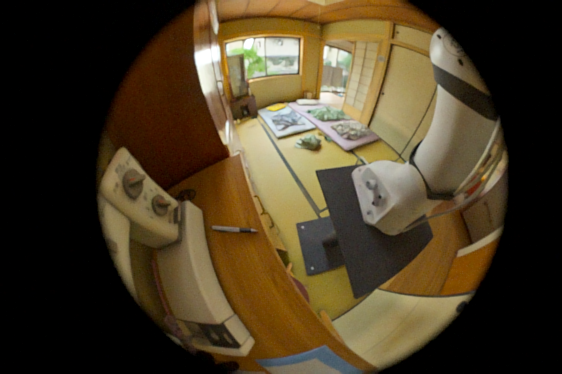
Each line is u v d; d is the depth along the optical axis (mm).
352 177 315
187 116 211
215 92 375
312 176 1259
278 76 1991
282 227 931
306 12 584
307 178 1241
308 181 1219
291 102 2621
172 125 189
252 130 1796
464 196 1053
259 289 168
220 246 214
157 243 90
